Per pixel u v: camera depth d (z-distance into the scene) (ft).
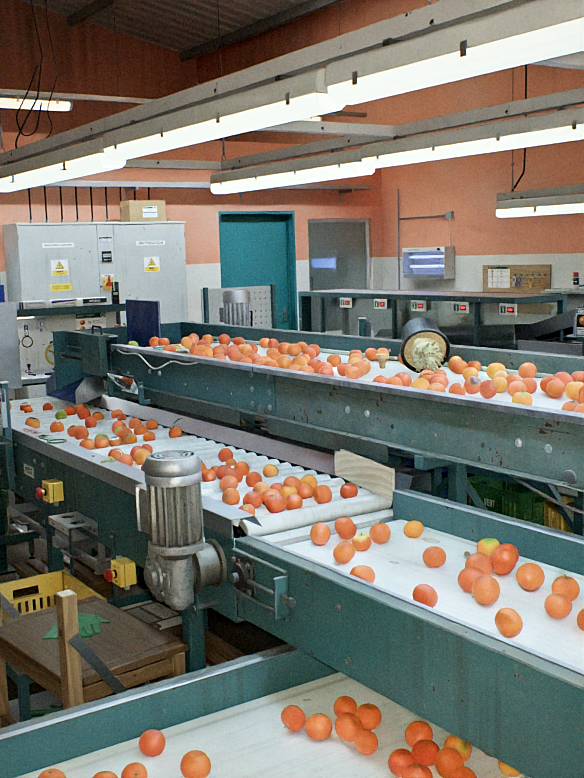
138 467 11.175
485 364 11.471
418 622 6.340
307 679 7.921
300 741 6.961
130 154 10.539
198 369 12.923
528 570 7.046
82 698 8.288
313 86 7.517
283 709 7.124
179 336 17.922
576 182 29.323
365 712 7.038
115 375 14.430
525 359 10.939
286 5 38.908
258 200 34.027
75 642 8.176
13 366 17.424
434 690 6.277
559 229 30.050
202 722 7.289
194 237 32.798
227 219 33.827
